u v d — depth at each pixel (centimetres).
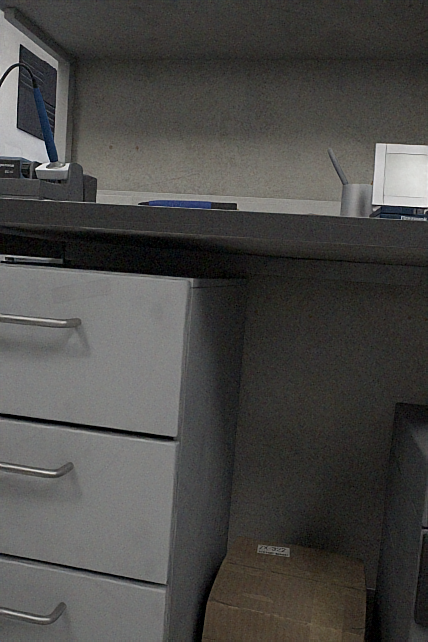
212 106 120.5
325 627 81.0
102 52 119.8
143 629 69.3
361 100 114.2
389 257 81.5
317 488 122.5
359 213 81.2
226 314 91.0
